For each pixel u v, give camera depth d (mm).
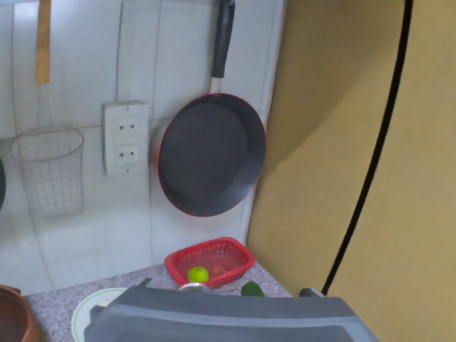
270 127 728
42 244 538
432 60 381
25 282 543
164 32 505
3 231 477
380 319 519
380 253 516
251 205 838
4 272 505
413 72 415
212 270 697
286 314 107
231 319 102
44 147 472
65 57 430
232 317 103
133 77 512
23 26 367
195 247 732
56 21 395
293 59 630
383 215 505
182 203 620
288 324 101
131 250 671
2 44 359
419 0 370
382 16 436
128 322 95
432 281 423
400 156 463
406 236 467
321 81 580
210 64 583
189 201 644
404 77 431
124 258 669
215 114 629
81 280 626
